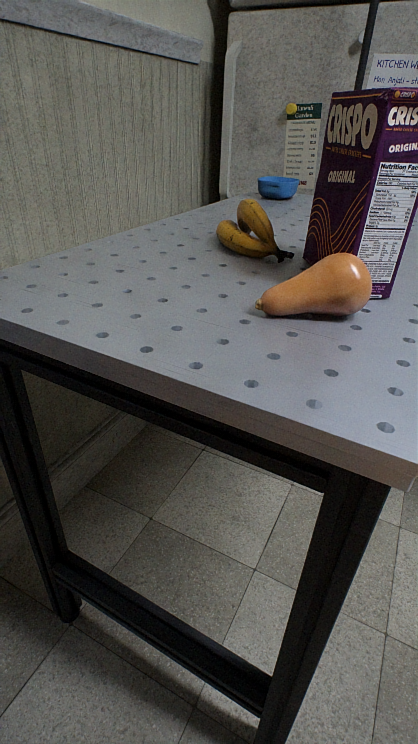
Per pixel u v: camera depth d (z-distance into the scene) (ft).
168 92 3.439
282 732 1.901
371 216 1.427
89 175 2.911
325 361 1.191
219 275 1.791
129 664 2.638
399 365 1.185
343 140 1.546
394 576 3.207
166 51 3.229
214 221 2.681
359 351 1.249
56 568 2.419
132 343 1.244
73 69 2.551
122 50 2.863
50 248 2.780
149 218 3.692
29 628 2.800
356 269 1.323
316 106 3.534
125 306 1.476
